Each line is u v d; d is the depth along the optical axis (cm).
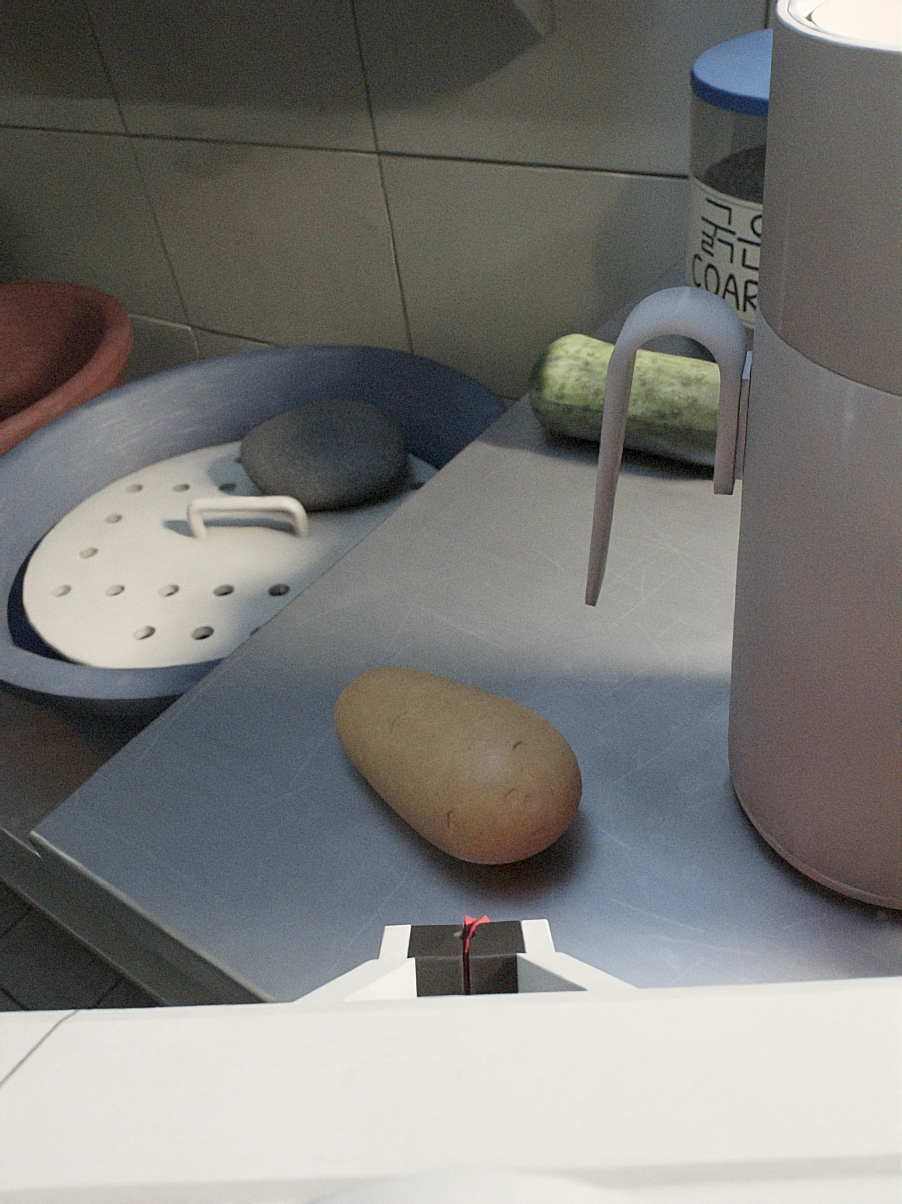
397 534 49.5
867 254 18.0
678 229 84.6
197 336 135.0
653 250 87.2
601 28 77.7
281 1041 11.6
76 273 142.8
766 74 49.5
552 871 33.3
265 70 99.8
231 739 39.9
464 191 95.0
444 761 31.3
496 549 47.5
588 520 48.3
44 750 97.4
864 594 22.5
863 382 19.5
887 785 25.9
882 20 21.8
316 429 91.2
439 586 45.8
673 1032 11.4
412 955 16.1
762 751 29.4
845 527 21.8
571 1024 11.7
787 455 22.6
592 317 95.3
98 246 135.5
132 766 39.5
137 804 37.9
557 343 51.8
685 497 48.7
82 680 66.7
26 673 68.0
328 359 101.7
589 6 77.2
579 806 35.2
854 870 29.0
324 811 36.5
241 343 130.2
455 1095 10.3
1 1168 9.4
